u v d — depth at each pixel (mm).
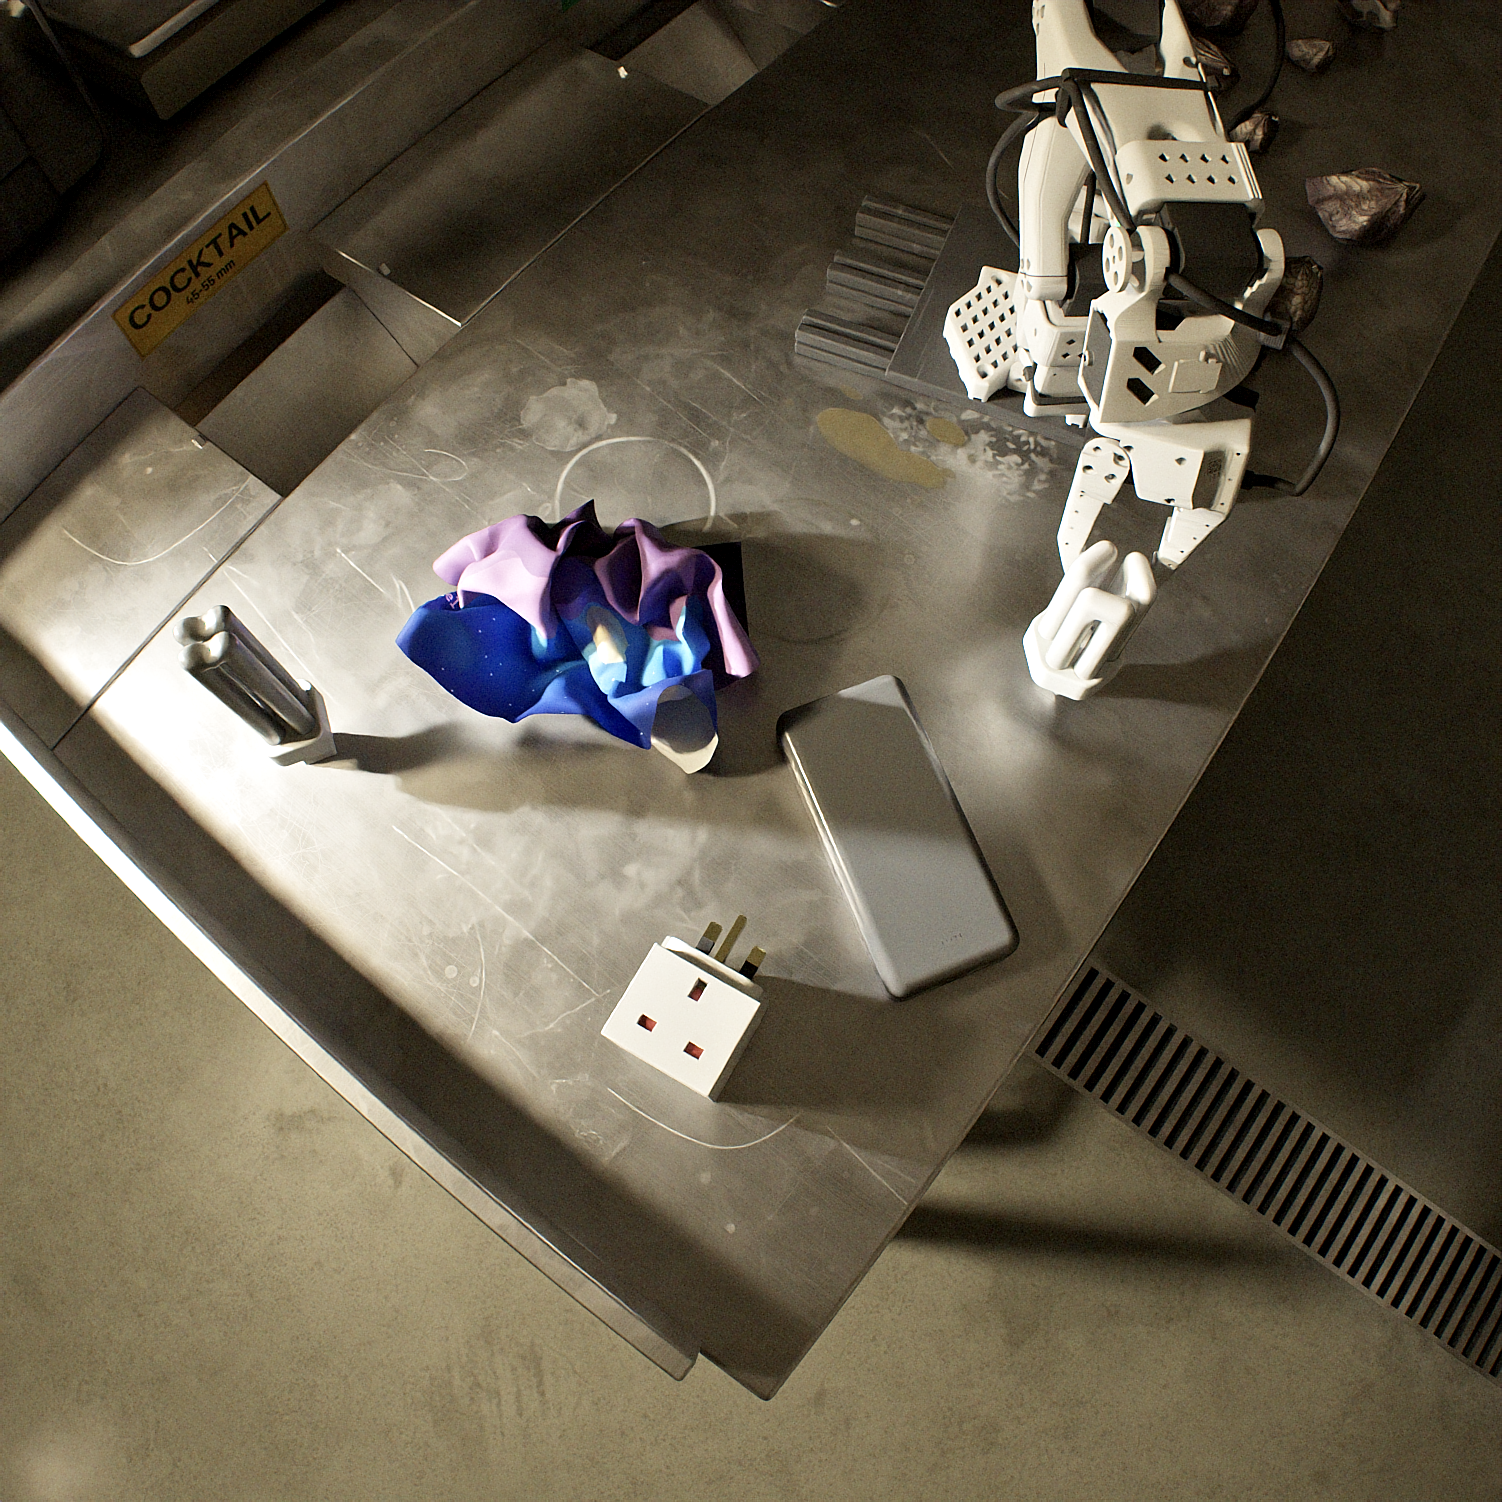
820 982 528
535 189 707
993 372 598
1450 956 1408
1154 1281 1277
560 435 636
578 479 625
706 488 622
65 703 582
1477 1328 1248
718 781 563
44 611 603
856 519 614
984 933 515
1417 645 1570
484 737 572
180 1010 1403
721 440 633
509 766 567
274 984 506
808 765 544
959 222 658
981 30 765
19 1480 1184
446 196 707
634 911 541
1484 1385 1210
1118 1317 1264
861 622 592
